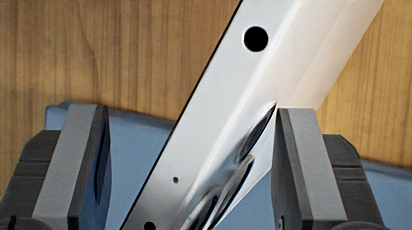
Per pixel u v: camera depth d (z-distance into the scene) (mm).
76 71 304
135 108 298
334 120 270
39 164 119
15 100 318
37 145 124
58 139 119
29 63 311
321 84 215
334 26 155
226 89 103
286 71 126
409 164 264
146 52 292
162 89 292
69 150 116
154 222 112
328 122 271
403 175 253
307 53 139
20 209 108
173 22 285
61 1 300
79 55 302
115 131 279
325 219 101
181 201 109
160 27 287
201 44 283
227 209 160
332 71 225
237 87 103
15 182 114
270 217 263
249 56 101
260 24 100
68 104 295
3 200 110
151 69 292
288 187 116
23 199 110
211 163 108
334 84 268
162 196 110
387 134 265
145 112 297
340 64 240
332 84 262
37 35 307
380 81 262
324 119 272
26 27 308
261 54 101
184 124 107
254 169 177
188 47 285
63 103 296
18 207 108
